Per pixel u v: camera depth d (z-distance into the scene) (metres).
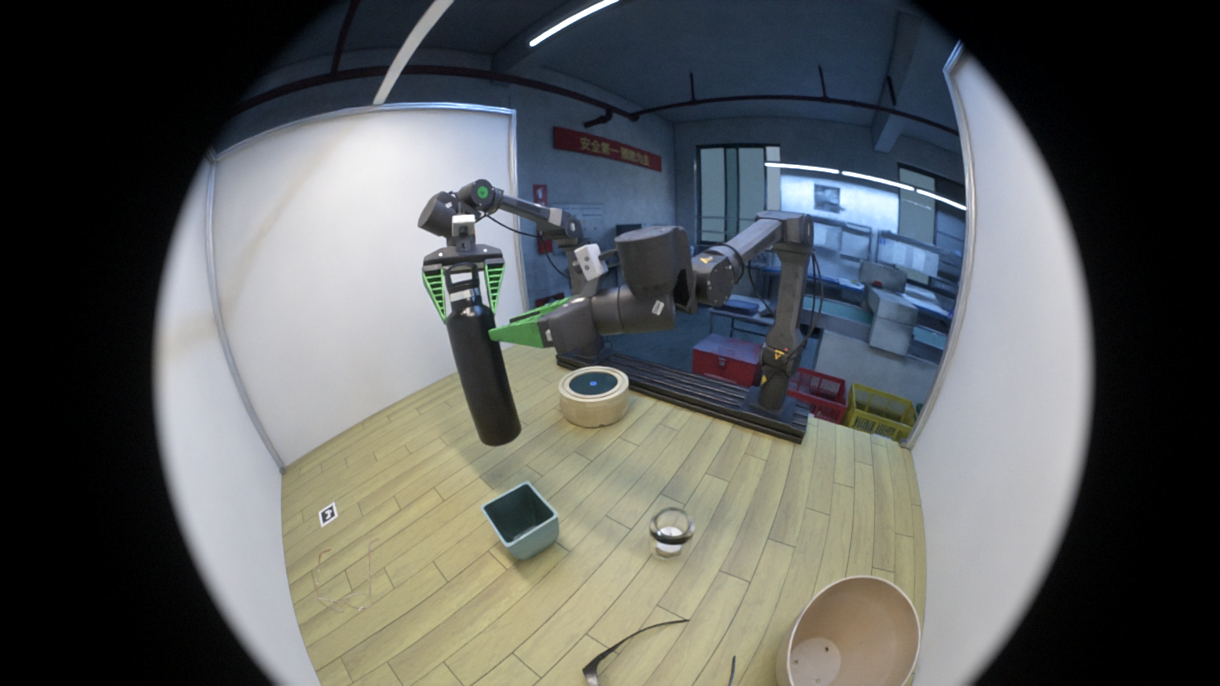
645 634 0.274
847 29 0.608
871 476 0.453
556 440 0.638
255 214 0.222
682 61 1.985
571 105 2.542
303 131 0.233
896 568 0.260
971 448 0.233
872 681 0.098
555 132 2.539
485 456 0.586
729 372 2.129
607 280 4.063
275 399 0.405
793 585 0.304
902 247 2.813
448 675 0.182
